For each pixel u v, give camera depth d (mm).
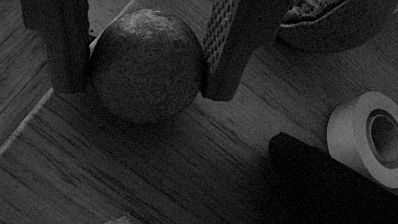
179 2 182
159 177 150
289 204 174
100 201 136
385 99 203
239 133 174
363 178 130
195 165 159
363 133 185
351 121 184
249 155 173
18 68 1009
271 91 191
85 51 121
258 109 183
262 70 193
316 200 140
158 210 145
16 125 962
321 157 133
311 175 136
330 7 159
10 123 956
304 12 170
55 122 138
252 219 163
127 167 145
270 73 195
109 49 117
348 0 151
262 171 173
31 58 1035
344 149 186
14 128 957
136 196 143
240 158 170
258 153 175
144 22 117
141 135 152
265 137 180
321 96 207
